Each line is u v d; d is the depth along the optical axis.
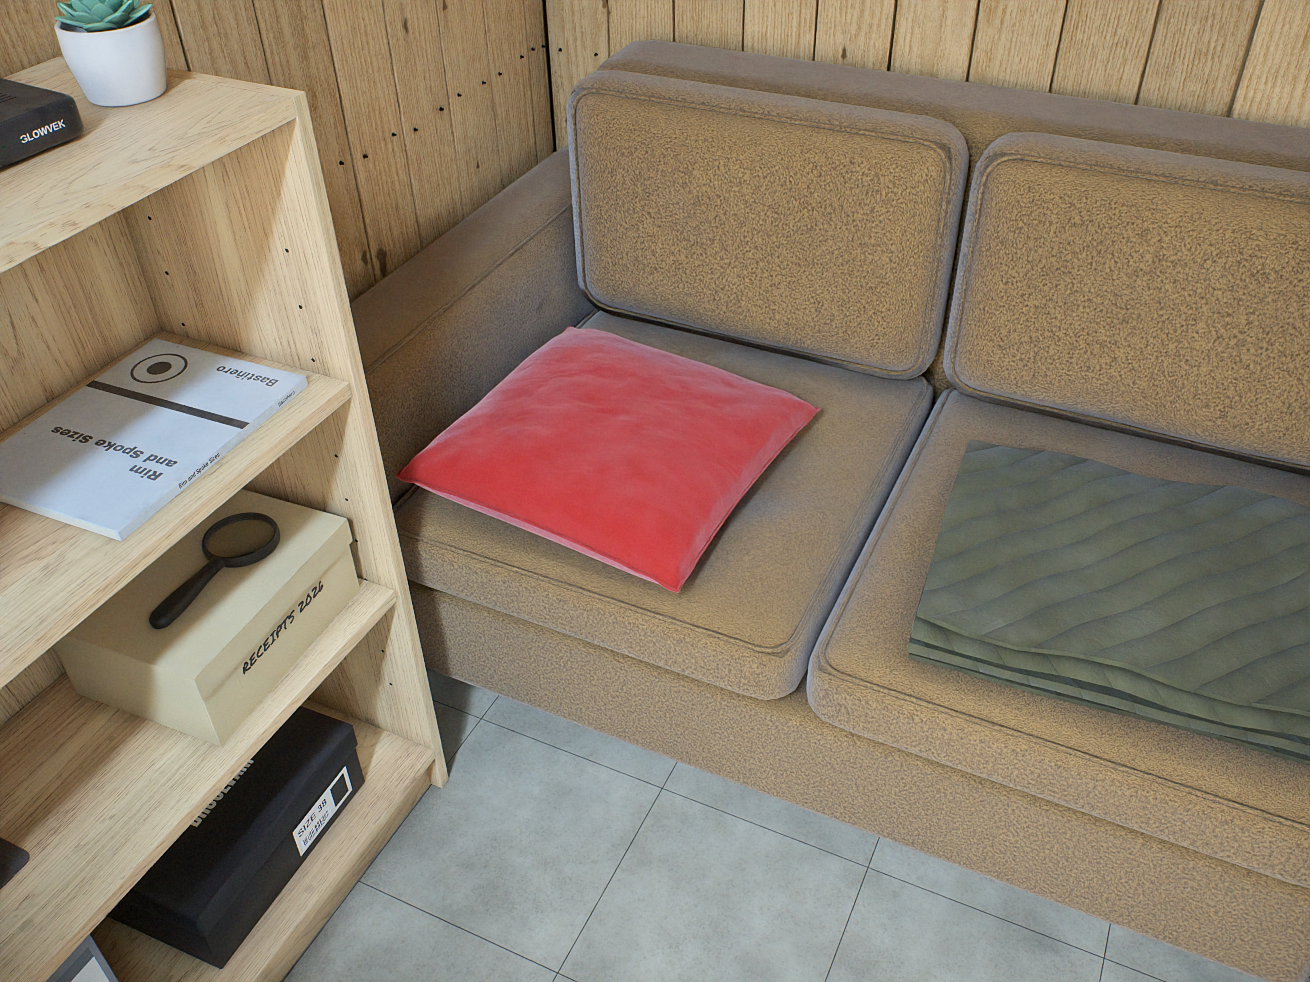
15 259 0.816
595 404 1.441
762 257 1.620
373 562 1.391
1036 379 1.544
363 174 1.593
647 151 1.591
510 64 1.855
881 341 1.615
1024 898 1.497
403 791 1.544
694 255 1.661
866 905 1.492
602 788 1.643
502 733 1.723
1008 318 1.513
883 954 1.439
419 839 1.581
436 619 1.577
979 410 1.630
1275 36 1.474
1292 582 1.245
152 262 1.243
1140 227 1.365
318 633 1.343
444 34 1.677
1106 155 1.372
